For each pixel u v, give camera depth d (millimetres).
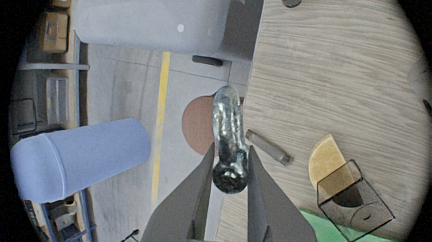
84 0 440
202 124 868
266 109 373
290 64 338
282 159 356
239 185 124
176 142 1546
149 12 354
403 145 278
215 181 128
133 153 1528
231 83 1241
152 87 1552
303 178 365
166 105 1520
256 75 369
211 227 1552
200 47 363
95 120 2029
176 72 1418
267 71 358
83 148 1176
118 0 382
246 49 665
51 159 989
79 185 1163
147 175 1787
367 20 270
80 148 1160
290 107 352
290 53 334
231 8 458
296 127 354
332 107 320
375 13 262
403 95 267
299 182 370
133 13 373
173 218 83
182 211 87
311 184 360
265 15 340
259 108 378
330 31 299
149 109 1613
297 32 322
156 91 1541
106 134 1365
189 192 98
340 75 305
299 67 332
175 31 342
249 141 401
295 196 378
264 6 339
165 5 333
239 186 124
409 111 266
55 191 1006
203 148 888
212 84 1303
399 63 261
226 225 470
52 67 1571
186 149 1512
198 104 855
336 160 308
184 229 78
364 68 287
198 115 868
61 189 1041
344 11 283
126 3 373
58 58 1898
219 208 1476
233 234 466
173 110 1498
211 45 390
